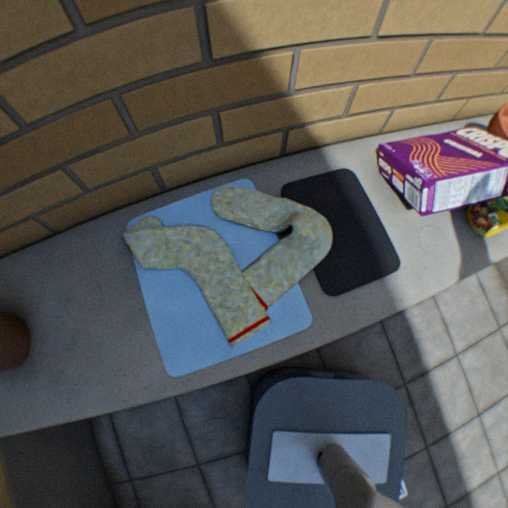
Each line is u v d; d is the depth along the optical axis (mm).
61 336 398
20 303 415
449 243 439
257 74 306
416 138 424
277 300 413
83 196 402
